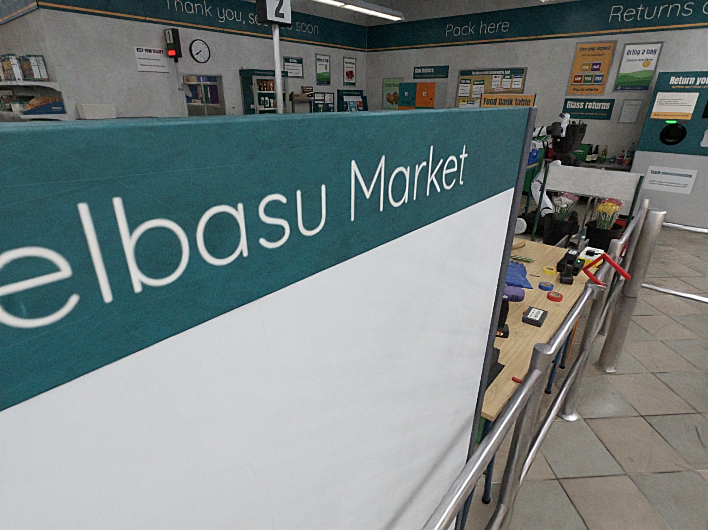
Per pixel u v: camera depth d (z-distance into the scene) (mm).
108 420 232
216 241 253
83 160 186
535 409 1020
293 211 297
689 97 4655
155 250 224
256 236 276
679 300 3302
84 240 195
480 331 750
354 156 333
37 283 185
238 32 6058
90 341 210
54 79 4631
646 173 5138
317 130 293
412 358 542
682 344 2709
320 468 432
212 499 316
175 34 5146
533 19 6162
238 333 290
